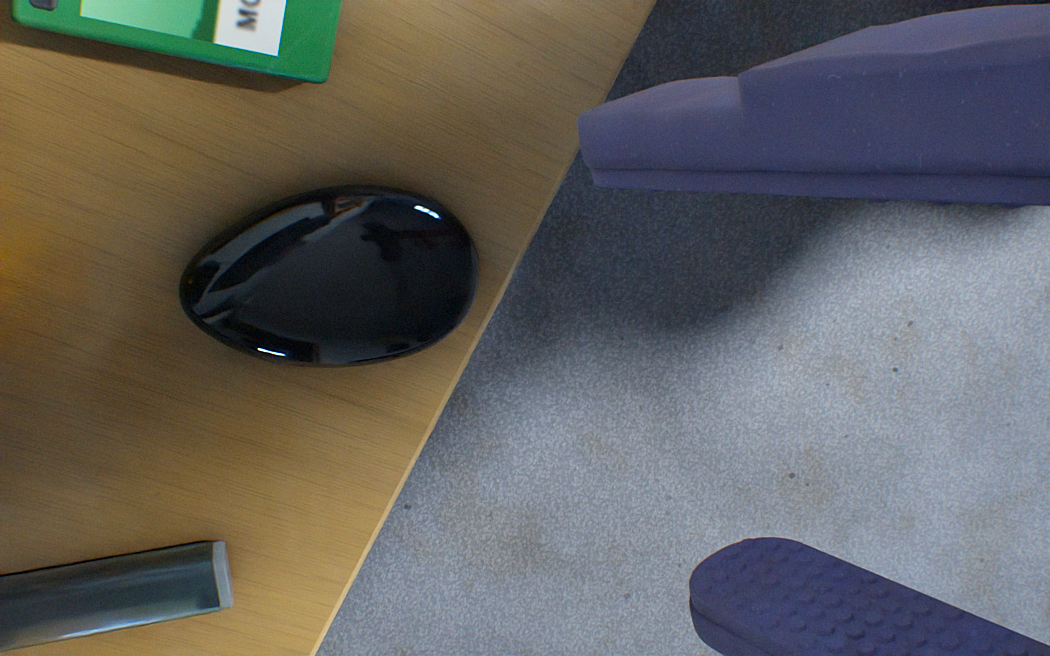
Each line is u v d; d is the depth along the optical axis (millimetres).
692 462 1101
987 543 1250
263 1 288
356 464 367
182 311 331
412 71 319
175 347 335
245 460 356
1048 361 1164
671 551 1140
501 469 1048
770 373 1081
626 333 1022
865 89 117
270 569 375
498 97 329
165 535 360
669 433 1080
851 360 1099
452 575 1083
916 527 1213
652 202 975
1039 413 1191
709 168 143
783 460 1129
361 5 309
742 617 182
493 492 1056
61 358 327
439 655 1118
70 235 314
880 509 1189
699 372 1060
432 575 1077
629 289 1004
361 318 322
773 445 1118
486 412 1019
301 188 325
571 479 1072
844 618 173
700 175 146
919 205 1046
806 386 1098
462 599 1097
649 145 153
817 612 177
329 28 295
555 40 326
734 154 138
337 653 1086
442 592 1088
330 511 371
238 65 294
